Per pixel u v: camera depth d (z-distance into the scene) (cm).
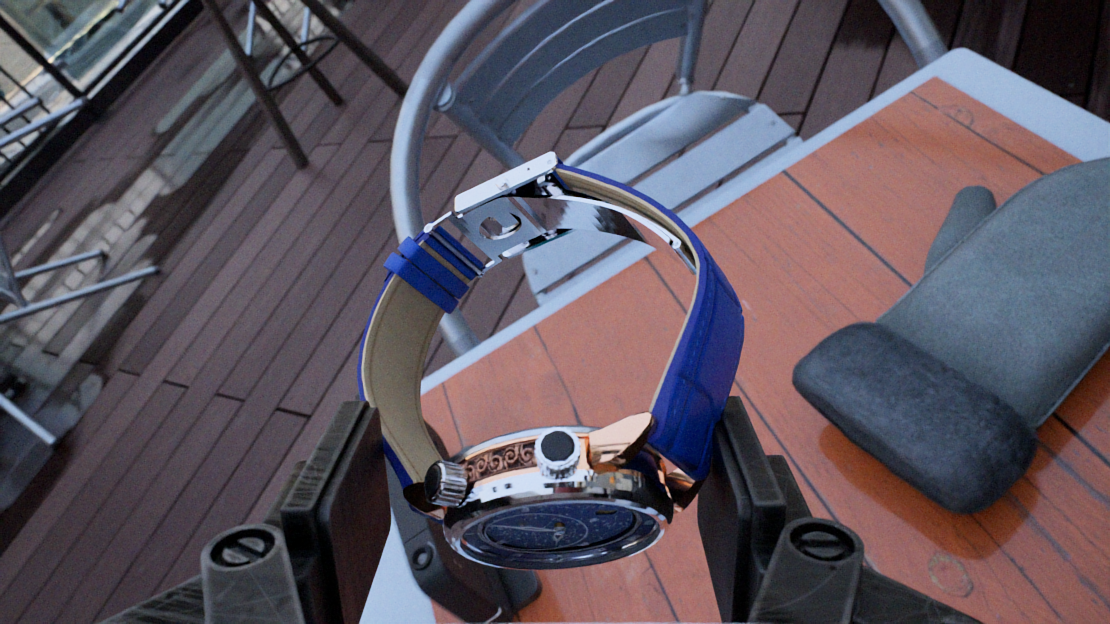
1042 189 53.0
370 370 18.4
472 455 14.1
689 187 105.3
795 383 52.4
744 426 14.9
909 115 69.1
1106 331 46.8
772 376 59.0
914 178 64.6
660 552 54.3
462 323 78.8
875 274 60.6
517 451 13.6
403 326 19.7
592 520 14.7
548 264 106.4
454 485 13.6
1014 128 63.3
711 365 14.7
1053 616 42.4
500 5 75.1
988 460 44.0
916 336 50.4
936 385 47.0
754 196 71.2
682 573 52.8
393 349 19.3
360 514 14.9
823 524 12.5
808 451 54.2
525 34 78.9
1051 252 49.7
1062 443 47.5
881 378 48.1
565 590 55.7
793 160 72.3
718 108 104.7
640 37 92.0
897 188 64.7
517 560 16.2
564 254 106.3
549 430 13.1
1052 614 42.5
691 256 16.3
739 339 15.7
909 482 48.3
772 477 13.3
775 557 11.8
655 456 14.6
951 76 70.1
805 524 12.5
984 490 43.9
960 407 45.7
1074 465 46.4
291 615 10.9
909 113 69.2
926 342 49.9
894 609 11.5
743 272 66.4
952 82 69.6
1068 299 47.5
